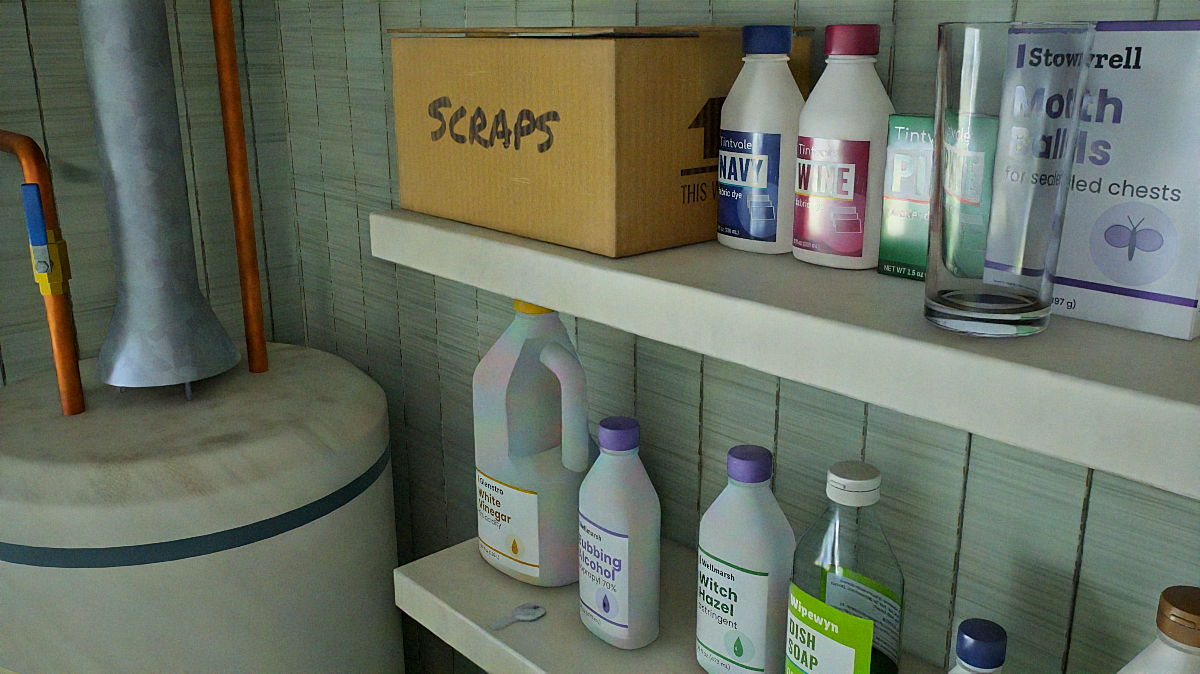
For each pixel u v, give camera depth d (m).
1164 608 0.535
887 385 0.532
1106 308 0.538
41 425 1.047
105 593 0.959
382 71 1.279
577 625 0.890
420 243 0.837
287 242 1.534
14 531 0.950
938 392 0.510
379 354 1.423
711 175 0.742
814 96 0.658
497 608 0.917
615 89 0.668
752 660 0.786
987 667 0.600
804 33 0.813
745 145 0.700
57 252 1.024
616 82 0.667
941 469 0.797
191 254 1.101
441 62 0.809
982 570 0.788
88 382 1.172
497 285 0.769
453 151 0.820
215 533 0.973
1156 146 0.504
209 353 1.102
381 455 1.146
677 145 0.713
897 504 0.834
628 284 0.662
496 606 0.920
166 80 1.044
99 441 1.006
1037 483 0.741
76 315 1.359
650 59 0.681
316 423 1.061
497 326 1.201
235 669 1.016
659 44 0.683
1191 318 0.508
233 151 1.129
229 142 1.126
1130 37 0.505
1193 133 0.492
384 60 1.270
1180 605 0.530
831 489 0.665
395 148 1.290
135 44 1.011
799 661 0.706
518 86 0.742
